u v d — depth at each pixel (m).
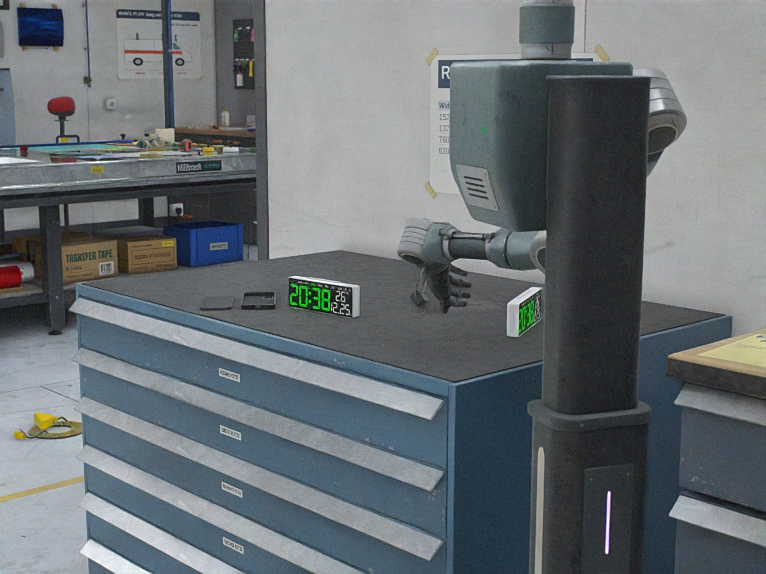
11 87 8.962
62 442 4.390
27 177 5.871
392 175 3.278
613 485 1.528
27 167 5.864
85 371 2.922
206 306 2.584
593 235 1.473
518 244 2.003
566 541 1.525
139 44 10.122
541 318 2.491
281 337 2.323
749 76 2.444
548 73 1.512
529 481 2.134
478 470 2.034
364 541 2.192
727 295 2.544
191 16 10.434
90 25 9.791
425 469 2.030
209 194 9.783
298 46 3.512
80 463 4.154
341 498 2.228
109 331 2.808
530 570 1.595
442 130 3.113
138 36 10.106
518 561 2.144
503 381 2.047
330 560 2.264
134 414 2.776
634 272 1.503
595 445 1.511
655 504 2.428
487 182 1.545
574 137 1.450
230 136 9.464
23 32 9.364
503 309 2.586
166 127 8.132
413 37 3.153
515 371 2.066
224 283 2.905
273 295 2.724
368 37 3.282
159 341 2.645
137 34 10.097
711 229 2.554
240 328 2.406
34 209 9.673
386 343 2.259
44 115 9.622
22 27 9.350
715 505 1.845
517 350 2.203
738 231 2.506
